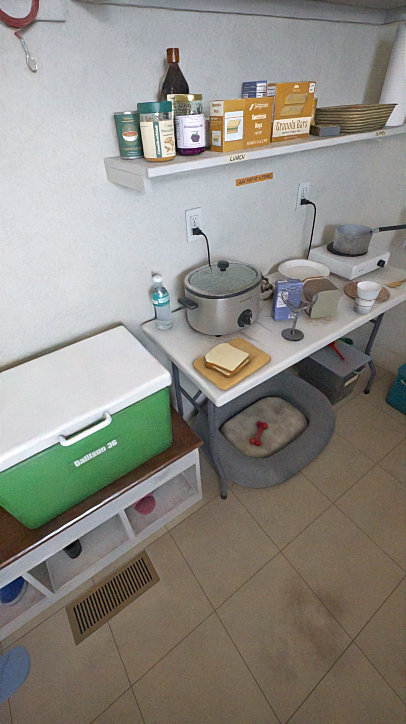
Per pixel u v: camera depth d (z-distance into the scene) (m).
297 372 2.061
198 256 1.279
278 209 1.398
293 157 1.299
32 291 0.984
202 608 1.134
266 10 0.941
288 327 1.179
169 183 1.058
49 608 1.156
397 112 1.194
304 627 1.081
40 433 0.762
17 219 0.867
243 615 1.113
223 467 1.429
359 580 1.176
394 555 1.233
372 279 1.439
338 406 1.824
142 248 1.122
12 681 1.000
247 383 0.968
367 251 1.482
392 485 1.449
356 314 1.224
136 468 1.068
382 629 1.067
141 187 0.786
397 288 1.365
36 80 0.749
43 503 0.884
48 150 0.829
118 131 0.825
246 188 1.245
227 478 1.460
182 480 1.453
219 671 1.008
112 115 0.870
